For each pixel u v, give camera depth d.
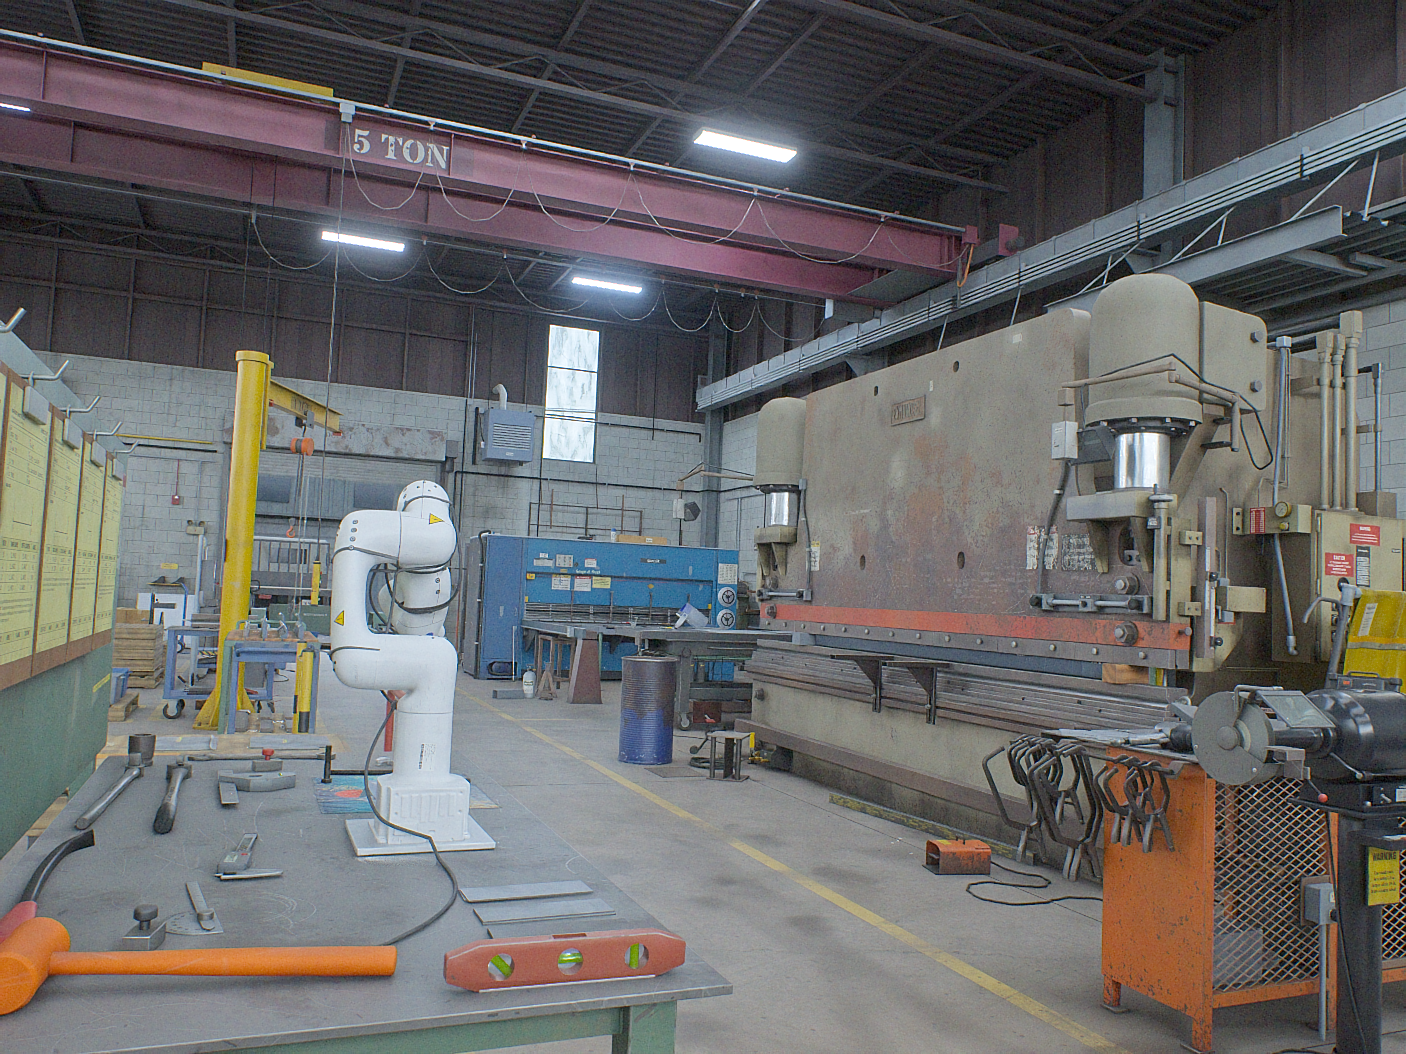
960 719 5.962
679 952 1.035
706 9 10.938
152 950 1.029
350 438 19.216
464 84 12.807
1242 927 3.332
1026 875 5.117
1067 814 5.109
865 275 14.994
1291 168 9.158
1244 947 3.236
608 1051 2.947
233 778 1.840
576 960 1.062
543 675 12.791
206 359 18.938
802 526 8.096
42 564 1.243
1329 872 3.319
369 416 19.842
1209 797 3.136
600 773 7.506
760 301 21.081
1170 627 4.783
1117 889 3.415
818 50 11.655
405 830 1.454
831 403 7.800
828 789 7.255
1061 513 5.480
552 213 13.268
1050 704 5.386
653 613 15.785
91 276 18.292
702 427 22.441
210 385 18.817
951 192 15.424
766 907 4.400
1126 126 12.278
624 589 15.660
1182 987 3.156
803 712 7.800
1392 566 5.229
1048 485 5.585
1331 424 5.647
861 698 6.941
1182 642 4.807
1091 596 5.163
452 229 12.675
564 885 1.318
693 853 5.276
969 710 5.893
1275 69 10.457
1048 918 4.411
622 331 21.990
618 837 5.553
